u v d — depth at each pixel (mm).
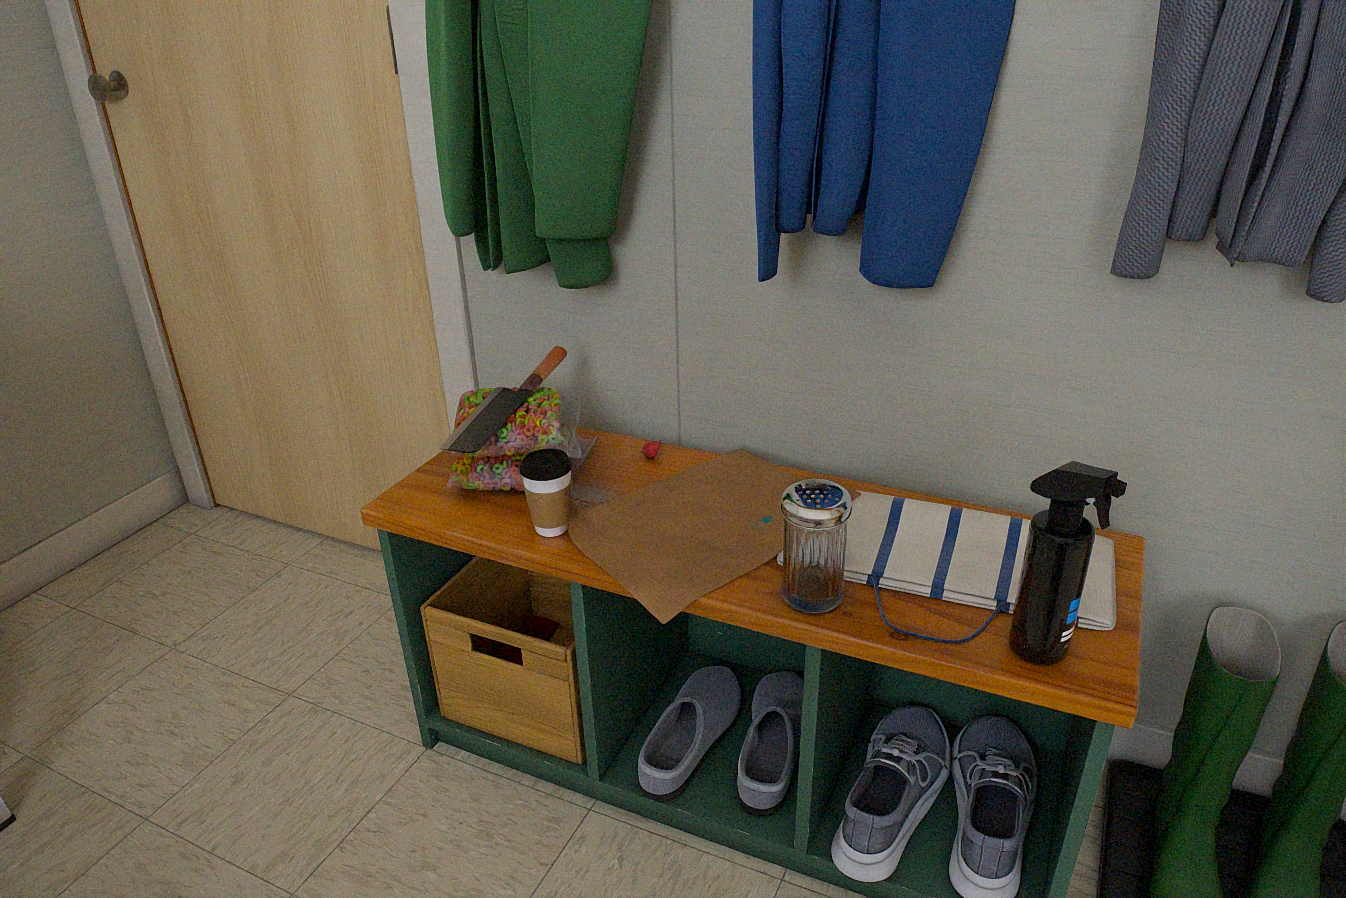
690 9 1223
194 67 1638
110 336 1989
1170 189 989
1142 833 1326
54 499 1937
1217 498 1209
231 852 1341
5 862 1322
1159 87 1020
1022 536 1165
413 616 1408
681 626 1559
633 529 1238
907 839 1248
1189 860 1186
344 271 1698
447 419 1750
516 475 1304
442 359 1664
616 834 1361
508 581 1589
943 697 1429
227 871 1311
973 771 1272
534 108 1227
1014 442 1296
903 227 1135
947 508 1213
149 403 2107
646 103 1308
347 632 1789
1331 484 1139
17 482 1857
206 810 1410
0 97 1690
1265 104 898
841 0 1047
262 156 1661
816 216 1153
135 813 1405
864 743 1414
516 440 1289
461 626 1356
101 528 2036
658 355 1485
